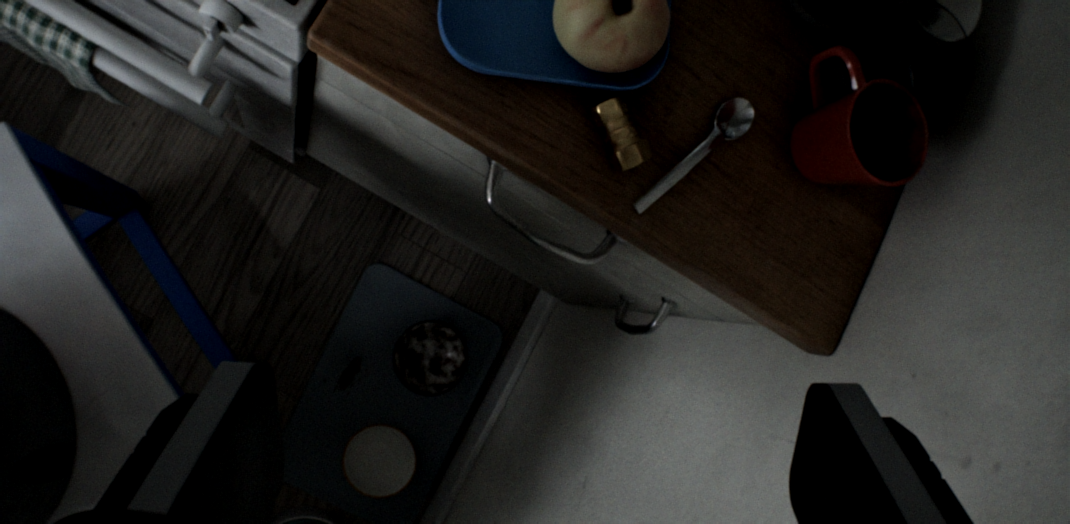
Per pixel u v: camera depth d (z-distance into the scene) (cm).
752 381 80.3
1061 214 53.9
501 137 61.6
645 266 84.4
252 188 141.4
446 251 151.8
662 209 65.5
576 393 119.0
